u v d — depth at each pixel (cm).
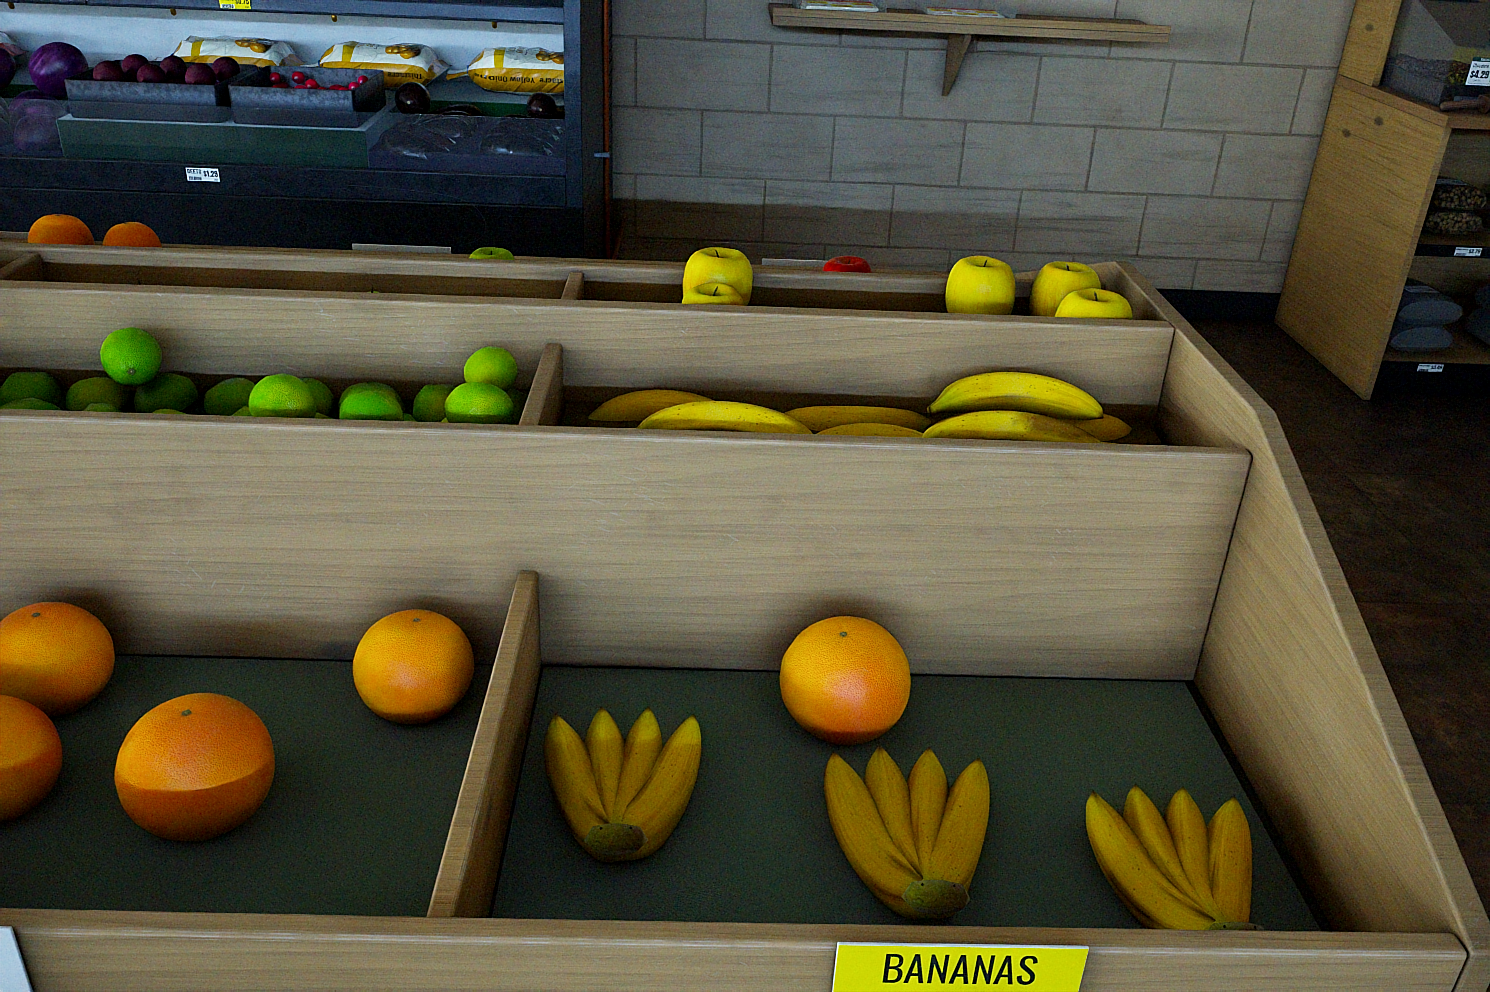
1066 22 338.2
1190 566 104.1
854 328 115.9
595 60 315.4
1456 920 71.4
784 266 177.5
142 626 105.0
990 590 104.8
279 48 338.2
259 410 101.7
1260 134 383.0
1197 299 407.6
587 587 103.9
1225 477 100.1
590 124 307.3
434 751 97.1
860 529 101.8
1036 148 383.8
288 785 92.9
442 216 296.0
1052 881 87.7
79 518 100.0
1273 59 372.5
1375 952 69.8
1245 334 399.6
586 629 105.9
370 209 294.9
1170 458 99.2
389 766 95.3
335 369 116.9
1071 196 391.1
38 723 87.5
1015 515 101.4
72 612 97.8
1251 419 100.1
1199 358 110.9
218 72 306.8
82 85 290.6
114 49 352.7
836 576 103.9
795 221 393.3
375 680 95.6
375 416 100.5
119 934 67.2
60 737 96.6
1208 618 106.6
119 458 97.5
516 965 68.8
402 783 93.7
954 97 376.2
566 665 107.9
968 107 377.6
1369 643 84.5
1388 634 246.2
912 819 87.8
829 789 89.8
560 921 69.2
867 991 69.5
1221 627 104.6
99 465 97.8
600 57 329.6
